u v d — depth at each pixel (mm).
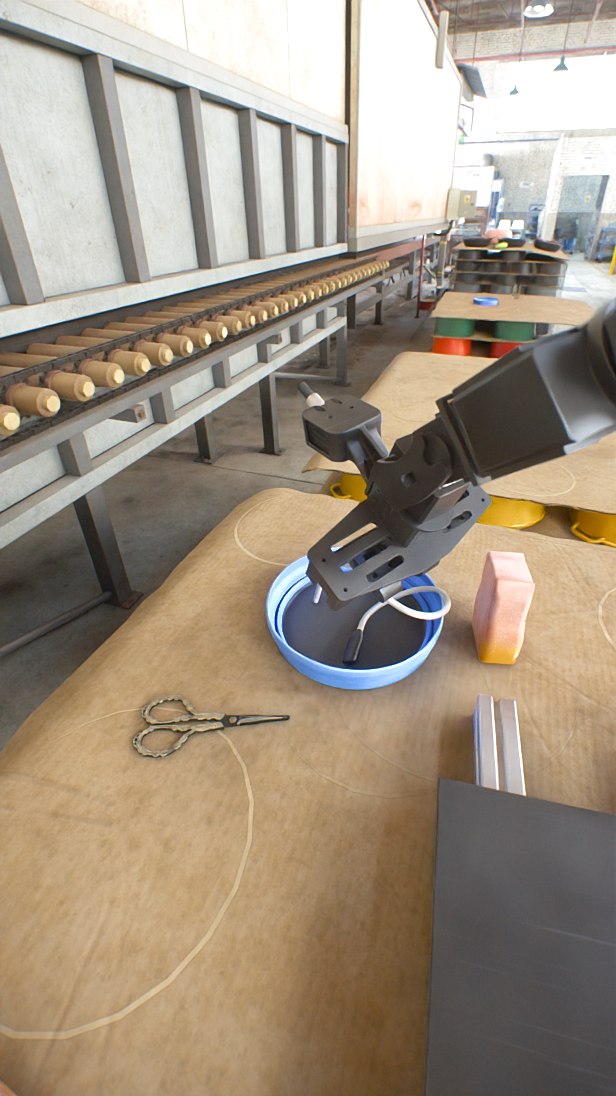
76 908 298
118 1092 234
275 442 2900
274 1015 257
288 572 537
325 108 2865
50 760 380
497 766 350
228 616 516
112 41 1363
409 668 431
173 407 1920
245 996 264
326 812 347
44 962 276
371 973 272
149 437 1809
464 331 3207
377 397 1553
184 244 1913
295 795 357
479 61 15558
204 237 1951
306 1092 234
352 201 3405
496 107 15990
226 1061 243
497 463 182
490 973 245
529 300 3695
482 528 662
